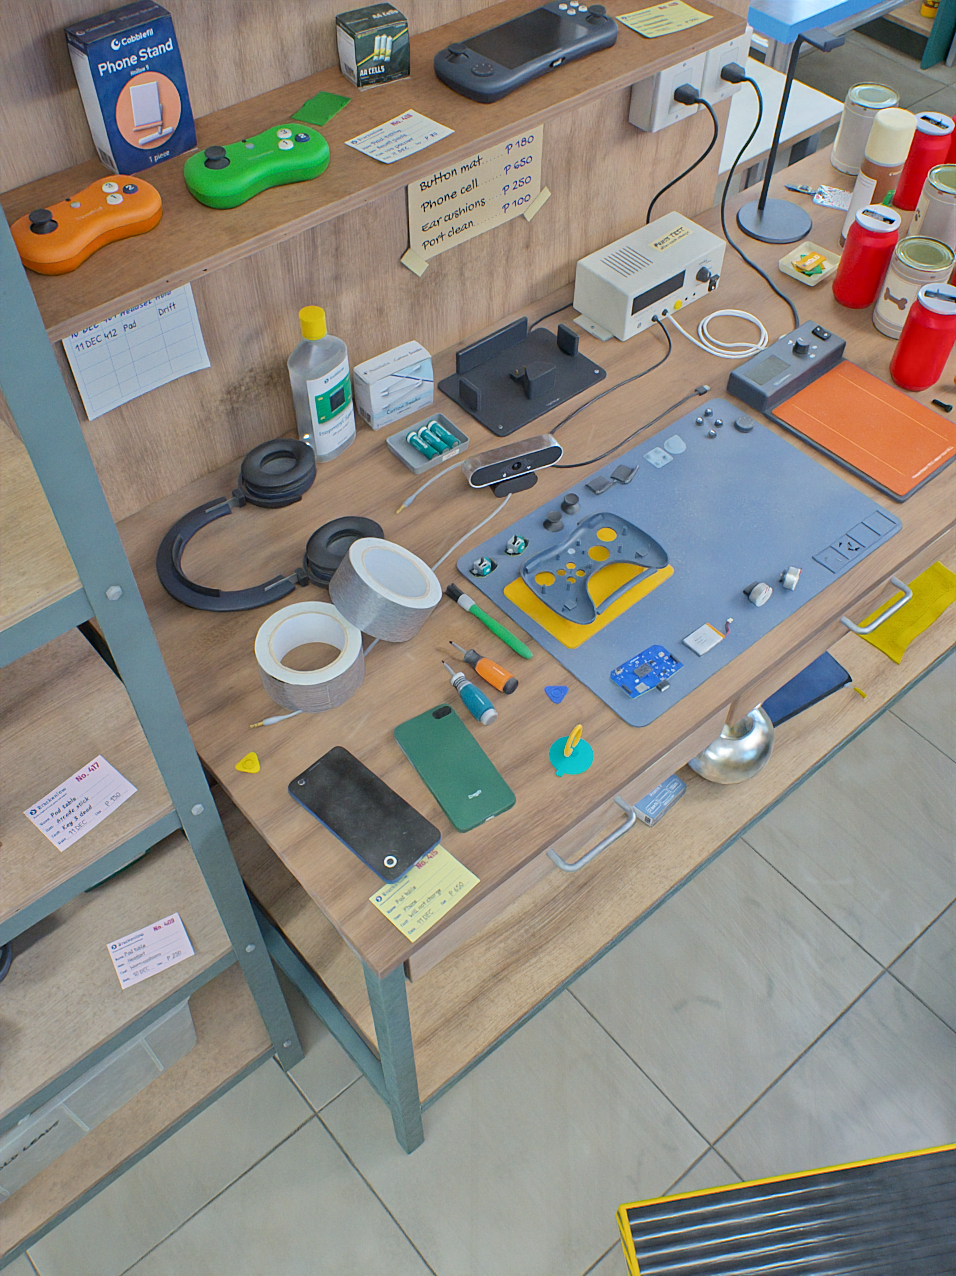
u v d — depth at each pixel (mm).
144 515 1352
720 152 1688
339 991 1597
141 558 1310
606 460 1415
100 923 1338
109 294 923
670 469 1403
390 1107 1512
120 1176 1607
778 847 1928
